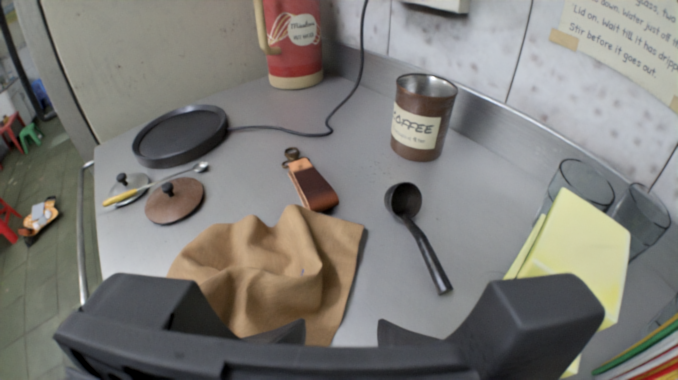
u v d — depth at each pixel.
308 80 0.578
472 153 0.409
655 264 0.225
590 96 0.255
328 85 0.598
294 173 0.363
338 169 0.390
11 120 2.139
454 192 0.350
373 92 0.565
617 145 0.247
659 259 0.218
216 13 0.541
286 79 0.569
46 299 1.112
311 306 0.234
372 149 0.421
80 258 0.318
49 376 0.826
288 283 0.210
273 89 0.597
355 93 0.563
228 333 0.054
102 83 0.473
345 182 0.371
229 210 0.345
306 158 0.396
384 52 0.513
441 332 0.228
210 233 0.287
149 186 0.368
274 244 0.300
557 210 0.161
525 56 0.306
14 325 0.967
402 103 0.352
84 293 0.281
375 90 0.568
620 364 0.146
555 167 0.331
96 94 0.476
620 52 0.192
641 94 0.192
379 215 0.329
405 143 0.383
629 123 0.221
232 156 0.425
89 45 0.410
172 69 0.558
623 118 0.226
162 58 0.529
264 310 0.207
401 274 0.273
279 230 0.312
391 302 0.253
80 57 0.411
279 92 0.583
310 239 0.262
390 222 0.321
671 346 0.088
